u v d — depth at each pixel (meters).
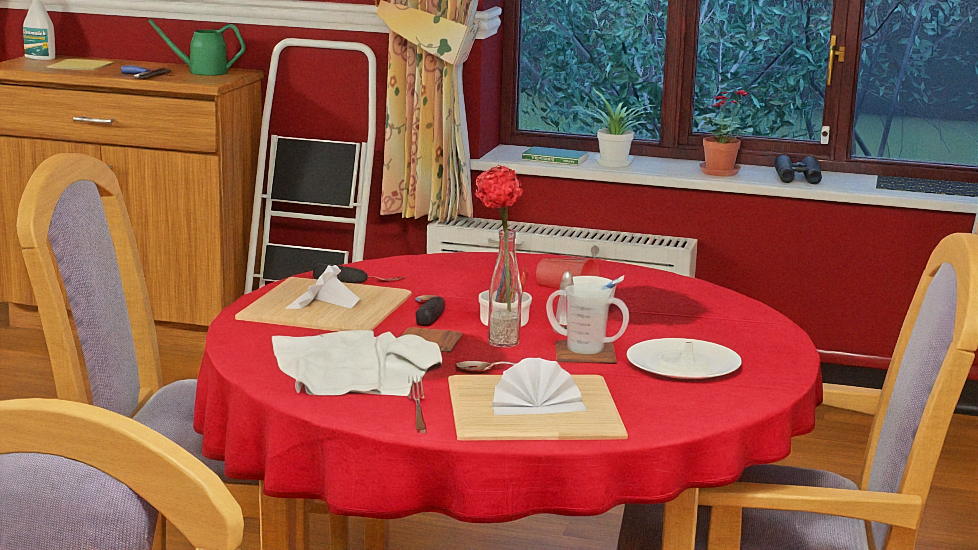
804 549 2.546
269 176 4.801
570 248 4.559
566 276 2.696
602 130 4.696
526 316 2.751
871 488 2.664
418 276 3.031
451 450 2.213
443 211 4.653
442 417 2.324
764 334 2.743
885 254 4.453
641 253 4.504
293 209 4.919
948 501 3.902
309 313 2.750
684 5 4.653
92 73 4.661
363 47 4.685
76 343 4.870
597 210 4.649
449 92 4.556
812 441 4.258
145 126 4.619
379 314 2.758
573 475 2.217
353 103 4.767
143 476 1.674
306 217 4.777
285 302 2.808
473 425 2.265
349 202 4.709
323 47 4.725
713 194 4.541
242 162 4.751
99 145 4.684
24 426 1.728
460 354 2.598
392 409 2.350
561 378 2.355
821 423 4.388
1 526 1.724
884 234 4.438
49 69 4.710
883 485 2.588
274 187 4.771
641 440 2.257
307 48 4.758
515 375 2.341
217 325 2.709
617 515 3.771
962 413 4.486
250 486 2.852
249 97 4.752
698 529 2.596
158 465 1.668
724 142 4.586
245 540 3.588
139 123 4.622
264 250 4.814
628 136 4.623
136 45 4.911
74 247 2.889
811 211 4.477
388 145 4.648
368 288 2.904
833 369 4.582
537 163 4.667
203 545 1.650
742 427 2.331
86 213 2.952
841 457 4.155
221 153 4.599
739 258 4.572
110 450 1.689
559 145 4.876
